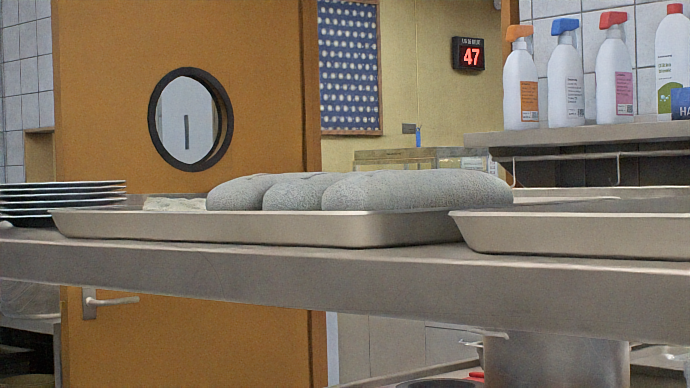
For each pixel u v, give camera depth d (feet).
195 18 10.811
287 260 1.954
